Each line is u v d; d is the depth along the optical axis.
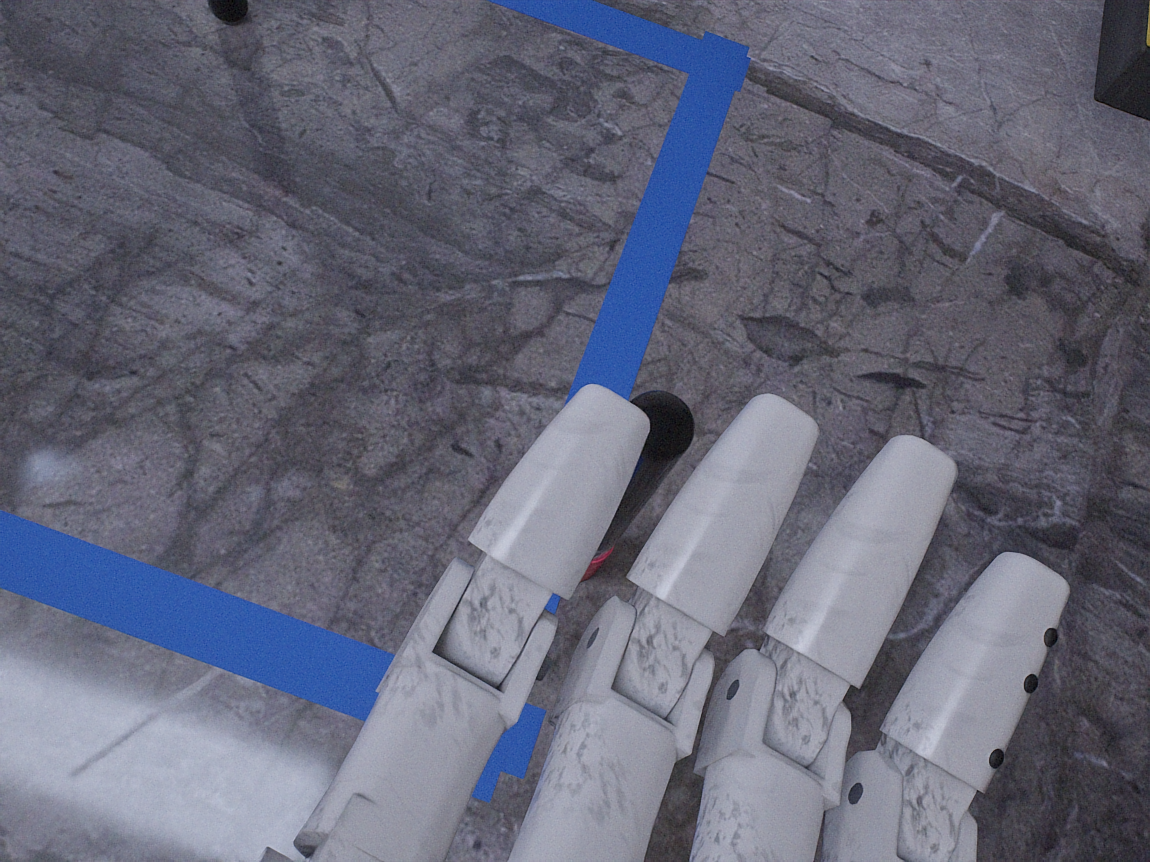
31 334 0.282
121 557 0.260
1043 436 0.323
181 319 0.291
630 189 0.338
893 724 0.111
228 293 0.297
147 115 0.319
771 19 0.383
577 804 0.088
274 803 0.242
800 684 0.107
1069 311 0.347
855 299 0.334
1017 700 0.108
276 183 0.316
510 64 0.352
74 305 0.288
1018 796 0.273
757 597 0.285
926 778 0.107
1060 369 0.336
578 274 0.320
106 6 0.334
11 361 0.278
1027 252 0.355
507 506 0.097
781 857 0.094
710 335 0.319
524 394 0.299
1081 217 0.366
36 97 0.315
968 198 0.361
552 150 0.339
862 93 0.374
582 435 0.098
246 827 0.239
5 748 0.238
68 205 0.301
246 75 0.331
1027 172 0.371
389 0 0.355
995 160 0.371
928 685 0.110
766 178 0.349
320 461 0.280
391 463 0.283
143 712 0.246
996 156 0.372
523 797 0.252
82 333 0.284
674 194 0.339
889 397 0.320
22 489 0.264
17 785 0.235
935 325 0.335
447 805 0.083
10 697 0.243
